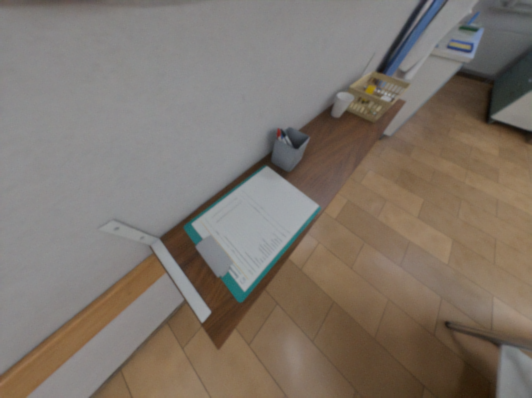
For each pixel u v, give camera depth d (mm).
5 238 160
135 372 845
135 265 359
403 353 921
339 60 487
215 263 322
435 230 1353
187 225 374
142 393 806
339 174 482
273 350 910
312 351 913
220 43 197
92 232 228
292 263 1170
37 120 129
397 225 1366
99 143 169
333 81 559
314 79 442
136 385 820
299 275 1128
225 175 408
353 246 1254
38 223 173
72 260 232
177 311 993
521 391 700
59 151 150
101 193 203
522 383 713
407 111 1651
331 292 1077
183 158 268
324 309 1024
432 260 1215
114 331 499
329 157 522
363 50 588
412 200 1515
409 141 2013
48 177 155
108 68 140
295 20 262
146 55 153
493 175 1733
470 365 903
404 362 900
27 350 276
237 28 201
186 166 285
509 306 1066
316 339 942
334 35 378
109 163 188
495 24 2697
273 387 832
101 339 466
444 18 967
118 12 125
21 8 97
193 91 209
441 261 1213
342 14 349
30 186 150
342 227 1340
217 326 278
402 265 1188
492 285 1133
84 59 127
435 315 1026
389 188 1586
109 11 122
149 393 807
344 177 476
